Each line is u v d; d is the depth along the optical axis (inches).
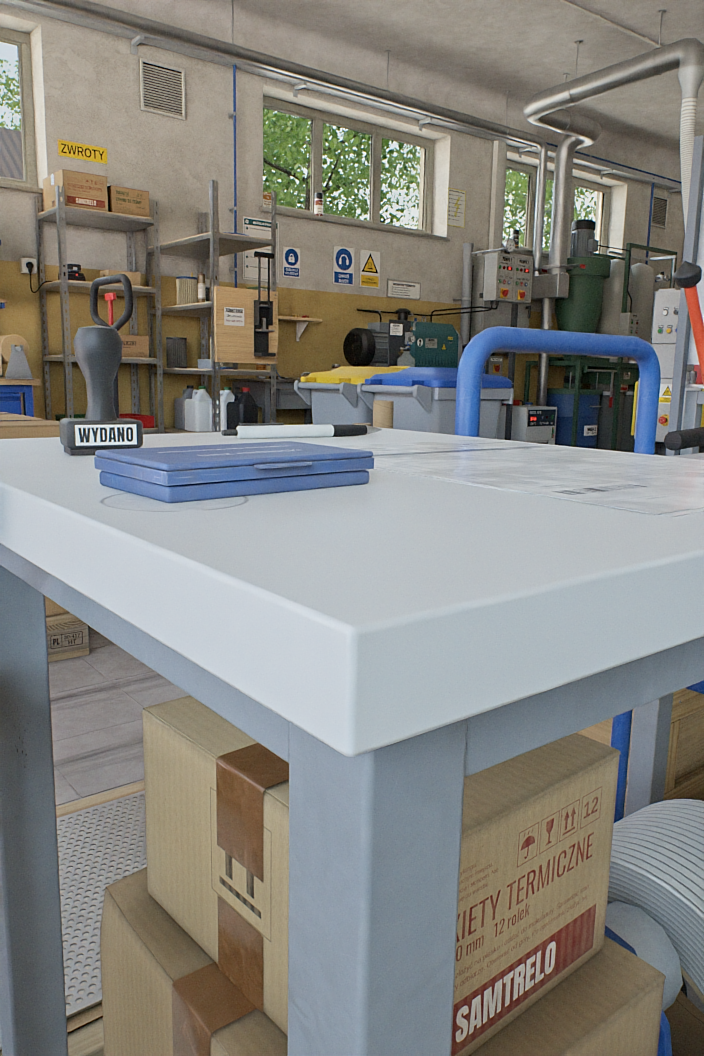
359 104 240.47
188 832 20.21
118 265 203.84
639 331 309.79
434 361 245.80
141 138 202.49
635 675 11.87
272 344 192.09
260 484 13.71
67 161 192.58
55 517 12.33
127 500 12.92
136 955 21.02
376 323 238.30
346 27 219.48
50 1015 24.15
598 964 20.21
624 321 290.23
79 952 44.05
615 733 42.74
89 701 89.16
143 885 23.02
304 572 8.51
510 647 7.98
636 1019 19.34
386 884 9.14
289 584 8.01
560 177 273.22
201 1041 18.20
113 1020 22.99
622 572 9.01
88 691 91.91
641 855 32.18
